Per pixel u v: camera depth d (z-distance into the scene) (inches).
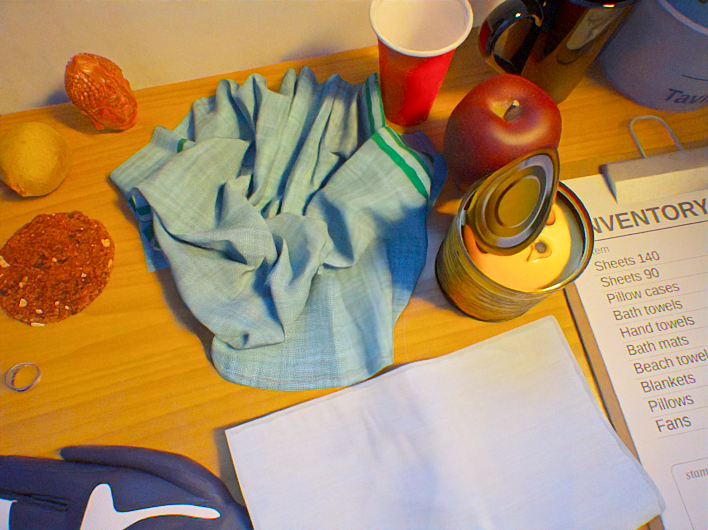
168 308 13.23
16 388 12.08
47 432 12.06
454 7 12.68
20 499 11.04
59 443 11.97
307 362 12.56
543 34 12.72
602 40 12.55
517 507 10.99
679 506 11.38
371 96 14.21
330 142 14.86
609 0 13.57
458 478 10.81
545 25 12.46
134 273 13.59
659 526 11.27
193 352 12.80
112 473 11.08
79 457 11.22
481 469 11.20
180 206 12.82
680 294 13.27
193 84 16.00
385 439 11.74
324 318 12.64
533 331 13.00
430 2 13.07
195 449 11.94
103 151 15.04
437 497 10.79
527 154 10.52
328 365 12.32
